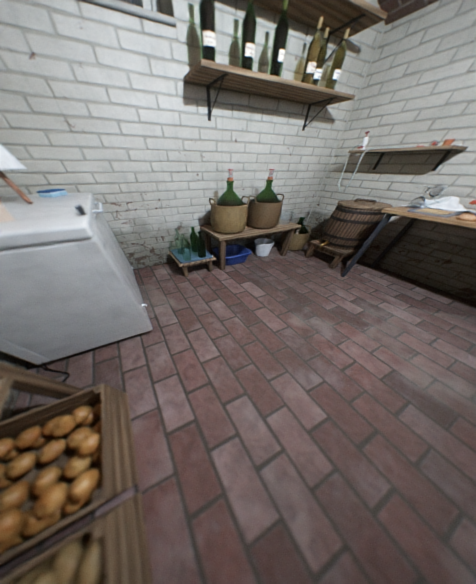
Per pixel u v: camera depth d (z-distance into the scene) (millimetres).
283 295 1429
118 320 886
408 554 480
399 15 1145
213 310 1276
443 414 750
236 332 1109
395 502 554
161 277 1640
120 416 656
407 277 1665
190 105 1094
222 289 1491
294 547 488
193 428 705
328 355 981
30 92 835
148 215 1451
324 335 1095
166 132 1136
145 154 1168
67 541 374
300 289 1498
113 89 929
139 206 1373
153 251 1701
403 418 739
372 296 1426
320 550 484
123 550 403
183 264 1495
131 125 1049
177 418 732
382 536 502
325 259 1979
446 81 1110
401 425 718
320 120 1488
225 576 452
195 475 599
